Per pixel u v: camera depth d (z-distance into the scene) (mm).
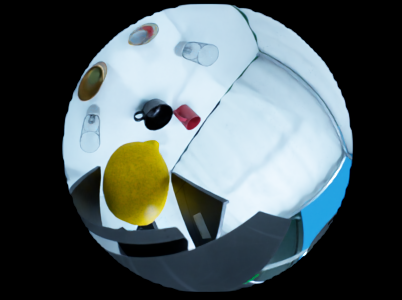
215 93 536
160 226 564
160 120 373
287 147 466
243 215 655
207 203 55
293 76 352
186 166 891
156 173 79
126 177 59
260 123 526
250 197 610
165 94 341
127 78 186
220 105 648
